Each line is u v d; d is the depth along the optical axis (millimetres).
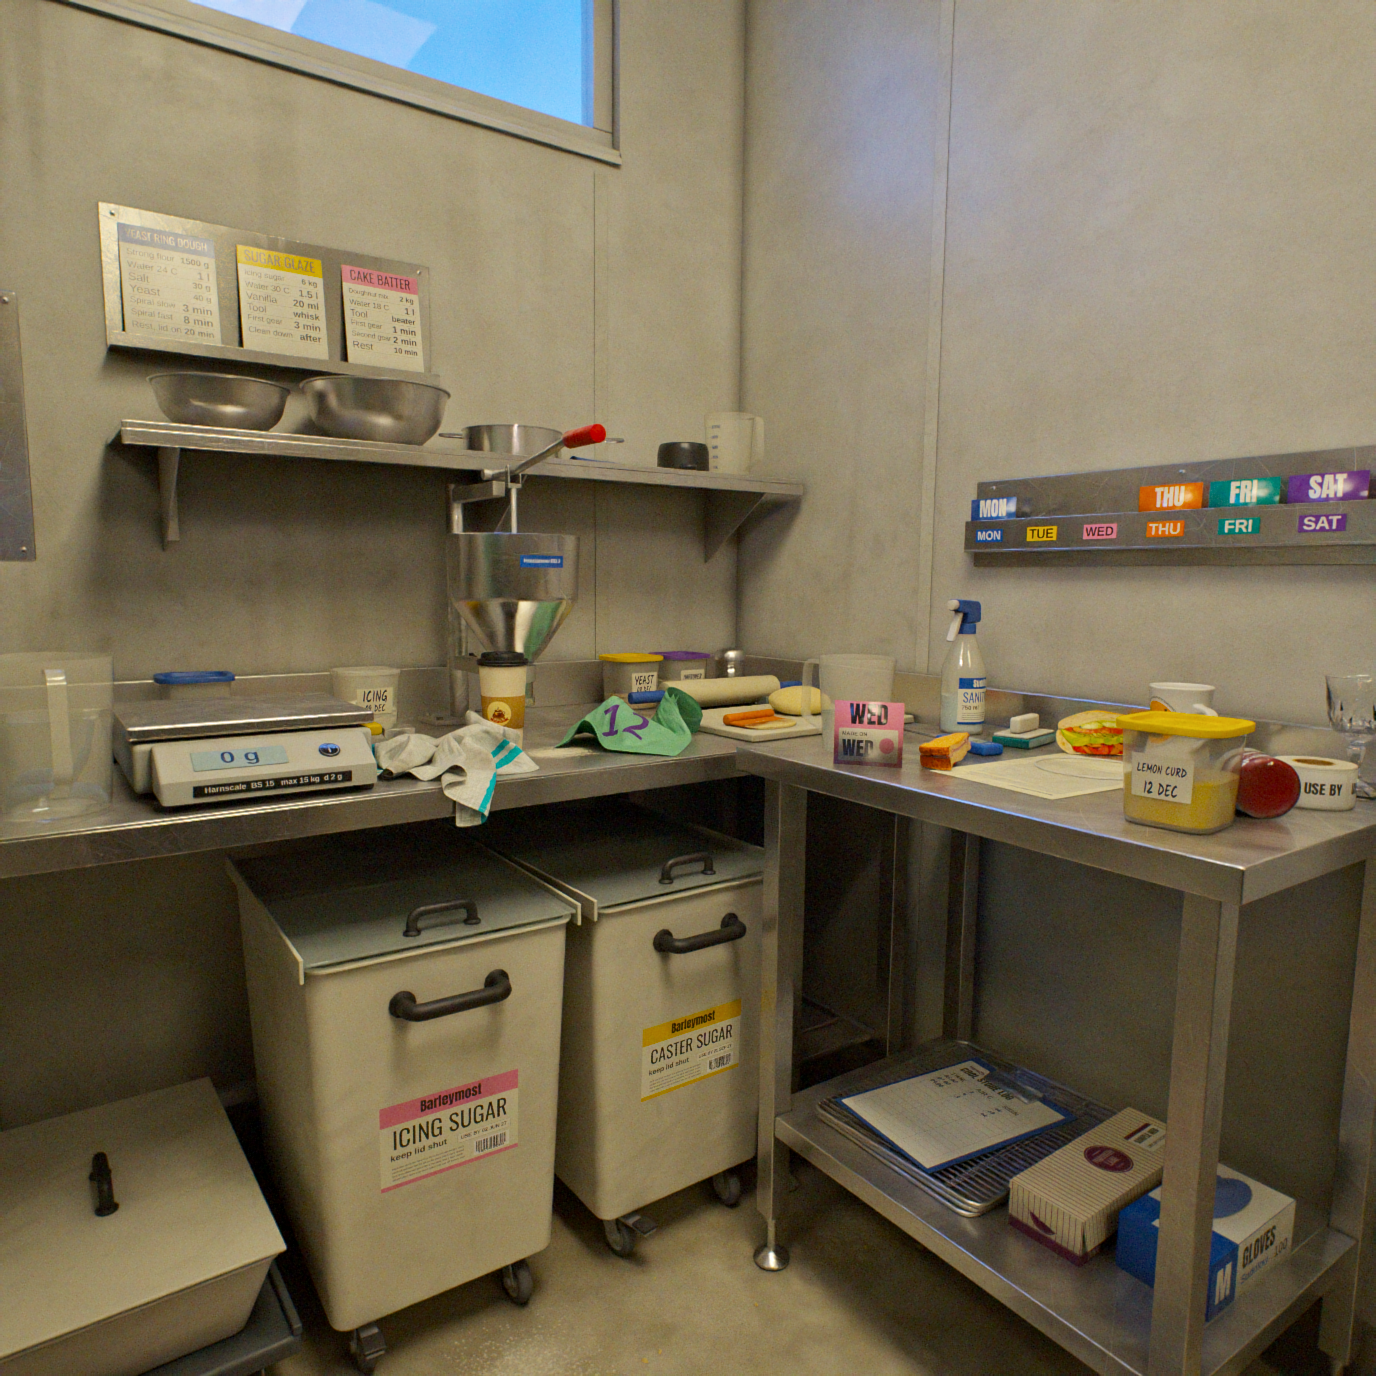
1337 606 1360
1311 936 1415
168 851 1152
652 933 1580
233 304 1747
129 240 1640
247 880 1625
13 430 1272
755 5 2281
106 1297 1215
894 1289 1602
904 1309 1558
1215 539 1459
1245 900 933
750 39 2303
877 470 2057
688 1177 1707
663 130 2219
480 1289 1593
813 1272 1640
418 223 1924
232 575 1797
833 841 2243
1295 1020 1441
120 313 1650
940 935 1995
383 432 1708
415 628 2008
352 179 1845
